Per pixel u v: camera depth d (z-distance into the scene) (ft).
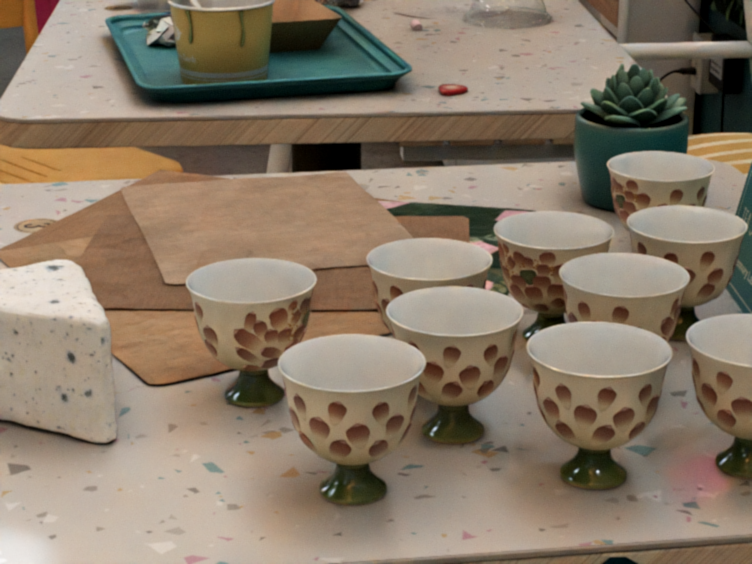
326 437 2.567
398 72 5.162
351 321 3.373
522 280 3.180
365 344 2.721
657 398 2.640
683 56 7.693
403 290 2.992
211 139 4.959
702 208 3.351
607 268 3.092
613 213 4.049
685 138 4.024
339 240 3.815
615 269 3.093
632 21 11.569
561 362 2.765
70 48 5.805
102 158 8.160
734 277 3.519
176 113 4.961
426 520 2.602
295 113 4.956
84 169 8.007
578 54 5.693
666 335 2.959
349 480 2.657
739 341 2.807
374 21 6.226
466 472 2.756
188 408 2.995
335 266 3.638
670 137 3.973
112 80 5.357
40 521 2.601
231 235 3.840
